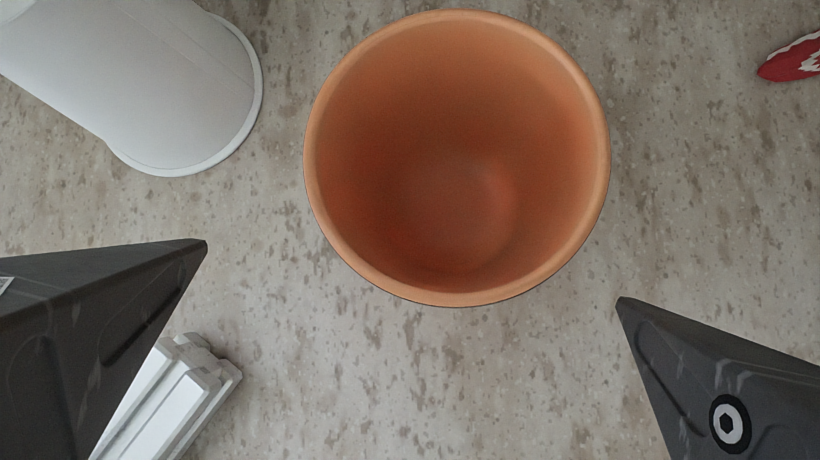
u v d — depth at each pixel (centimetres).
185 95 16.8
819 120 18.9
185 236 20.0
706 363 7.1
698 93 19.3
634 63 19.7
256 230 19.9
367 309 19.2
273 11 21.0
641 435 17.9
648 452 17.8
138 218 20.3
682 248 18.6
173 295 8.4
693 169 19.0
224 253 19.8
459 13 11.3
